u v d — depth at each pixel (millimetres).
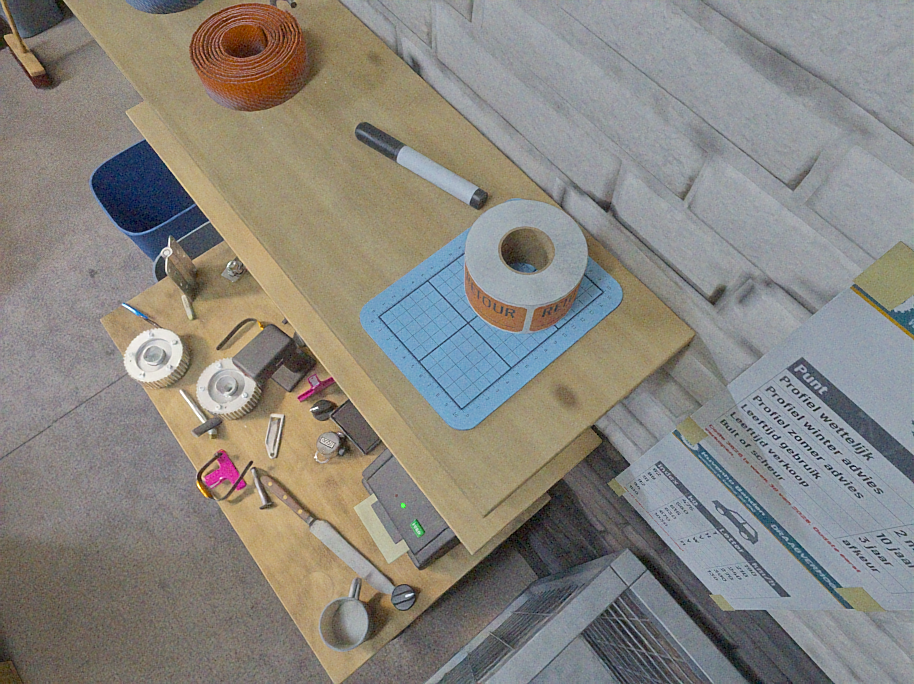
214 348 1313
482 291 447
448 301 495
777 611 686
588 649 1807
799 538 550
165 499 2193
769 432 488
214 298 1362
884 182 292
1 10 2961
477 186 544
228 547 2125
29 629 2030
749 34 305
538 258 491
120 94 2964
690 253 438
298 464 1211
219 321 1339
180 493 2201
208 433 1239
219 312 1348
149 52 615
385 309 493
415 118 576
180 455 2256
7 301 2522
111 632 2023
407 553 1073
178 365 1252
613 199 479
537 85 466
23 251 2617
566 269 448
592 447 793
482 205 533
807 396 426
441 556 1123
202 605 2052
